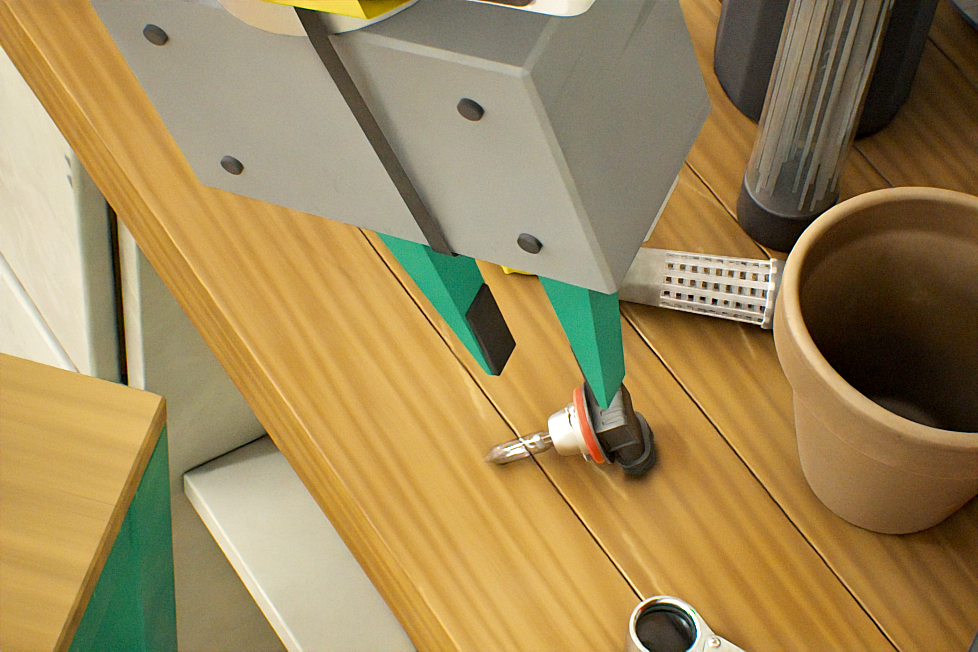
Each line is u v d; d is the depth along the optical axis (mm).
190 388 1249
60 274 1203
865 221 871
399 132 548
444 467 900
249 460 1313
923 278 892
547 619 864
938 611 879
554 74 513
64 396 911
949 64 1051
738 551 888
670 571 880
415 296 948
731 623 869
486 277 957
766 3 968
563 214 545
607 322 652
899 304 900
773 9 967
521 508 892
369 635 1253
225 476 1305
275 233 962
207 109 584
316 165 582
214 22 545
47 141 1123
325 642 1248
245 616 1468
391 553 876
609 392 680
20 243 1250
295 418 910
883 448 816
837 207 862
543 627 861
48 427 901
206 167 612
